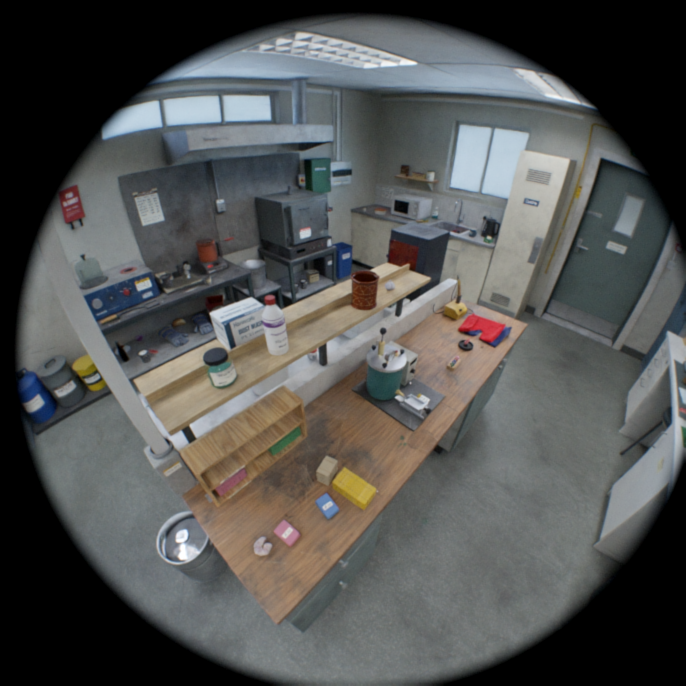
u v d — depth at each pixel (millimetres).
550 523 1817
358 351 1591
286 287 3859
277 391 1166
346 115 3640
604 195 2919
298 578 860
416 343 1841
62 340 2392
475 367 1679
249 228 3402
